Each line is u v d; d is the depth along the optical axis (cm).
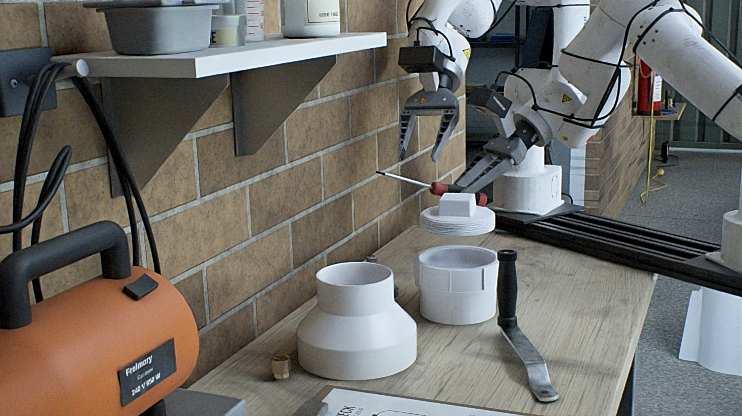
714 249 149.8
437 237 171.5
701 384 306.4
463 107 216.9
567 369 110.4
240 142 119.0
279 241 132.3
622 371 109.5
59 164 77.8
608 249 153.4
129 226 98.9
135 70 80.1
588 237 157.7
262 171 126.1
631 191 599.2
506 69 782.9
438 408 100.2
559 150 459.0
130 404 67.2
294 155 134.9
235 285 121.2
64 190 88.8
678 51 125.5
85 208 91.9
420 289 129.8
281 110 115.8
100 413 63.6
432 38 154.3
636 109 572.4
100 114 84.2
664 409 289.0
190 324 73.9
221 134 115.3
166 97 91.2
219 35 92.0
